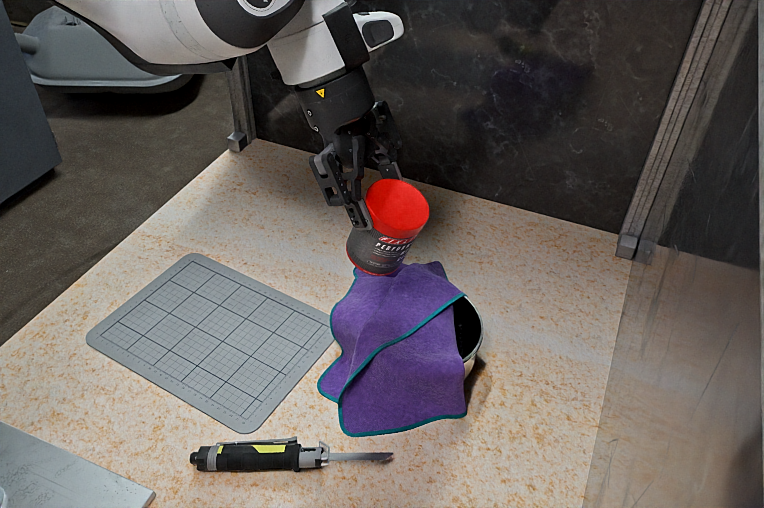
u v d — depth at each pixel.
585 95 0.964
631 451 0.520
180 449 0.769
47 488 0.718
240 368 0.857
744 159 0.433
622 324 0.889
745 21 0.627
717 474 0.288
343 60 0.620
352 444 0.780
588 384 0.856
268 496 0.728
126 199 2.393
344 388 0.798
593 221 1.094
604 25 0.893
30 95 2.245
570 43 0.926
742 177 0.422
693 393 0.375
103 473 0.733
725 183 0.472
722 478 0.280
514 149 1.069
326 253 1.037
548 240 1.075
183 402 0.819
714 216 0.475
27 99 2.238
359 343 0.806
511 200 1.134
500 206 1.141
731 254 0.386
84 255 2.159
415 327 0.834
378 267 0.757
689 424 0.363
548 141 1.035
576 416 0.818
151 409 0.810
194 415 0.805
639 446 0.492
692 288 0.473
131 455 0.762
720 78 0.675
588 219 1.095
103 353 0.872
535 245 1.064
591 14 0.891
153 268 1.001
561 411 0.823
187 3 0.514
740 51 0.598
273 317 0.927
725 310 0.360
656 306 0.624
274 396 0.825
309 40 0.603
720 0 0.800
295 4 0.559
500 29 0.954
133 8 0.560
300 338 0.899
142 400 0.820
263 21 0.532
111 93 2.985
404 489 0.738
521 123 1.035
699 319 0.418
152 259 1.016
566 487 0.746
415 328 0.833
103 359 0.867
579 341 0.911
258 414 0.805
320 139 1.224
